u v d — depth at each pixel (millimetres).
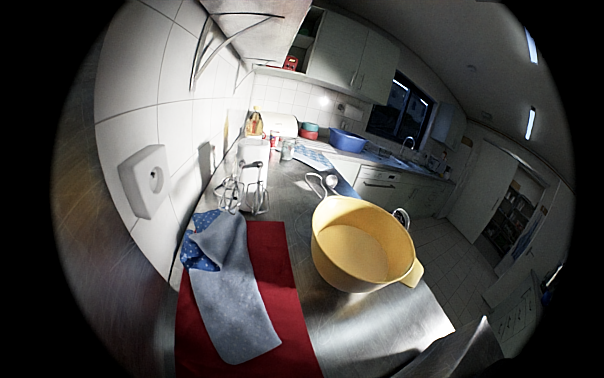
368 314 225
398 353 140
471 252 1758
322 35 823
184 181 289
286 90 1307
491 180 1667
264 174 365
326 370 120
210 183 466
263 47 384
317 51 903
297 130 1292
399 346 153
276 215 428
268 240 343
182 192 281
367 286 185
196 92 257
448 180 2048
